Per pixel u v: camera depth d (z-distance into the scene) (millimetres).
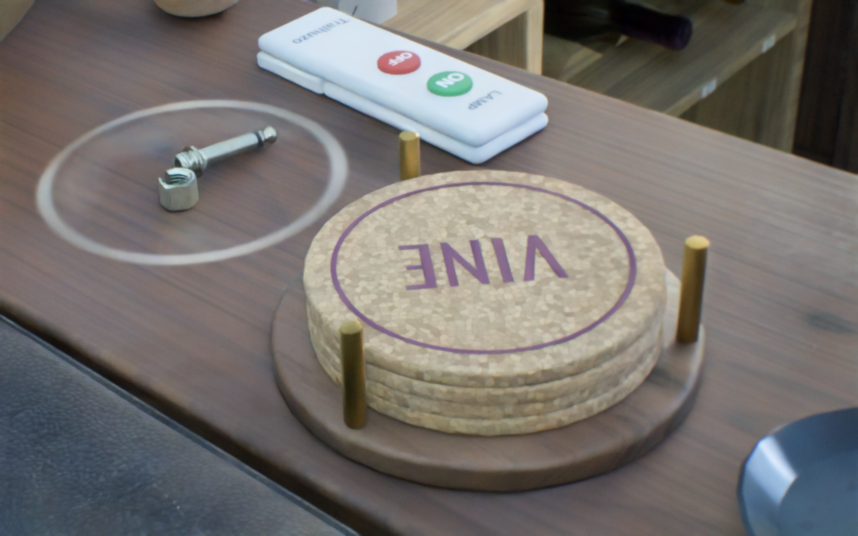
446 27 1066
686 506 363
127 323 445
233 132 531
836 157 1599
